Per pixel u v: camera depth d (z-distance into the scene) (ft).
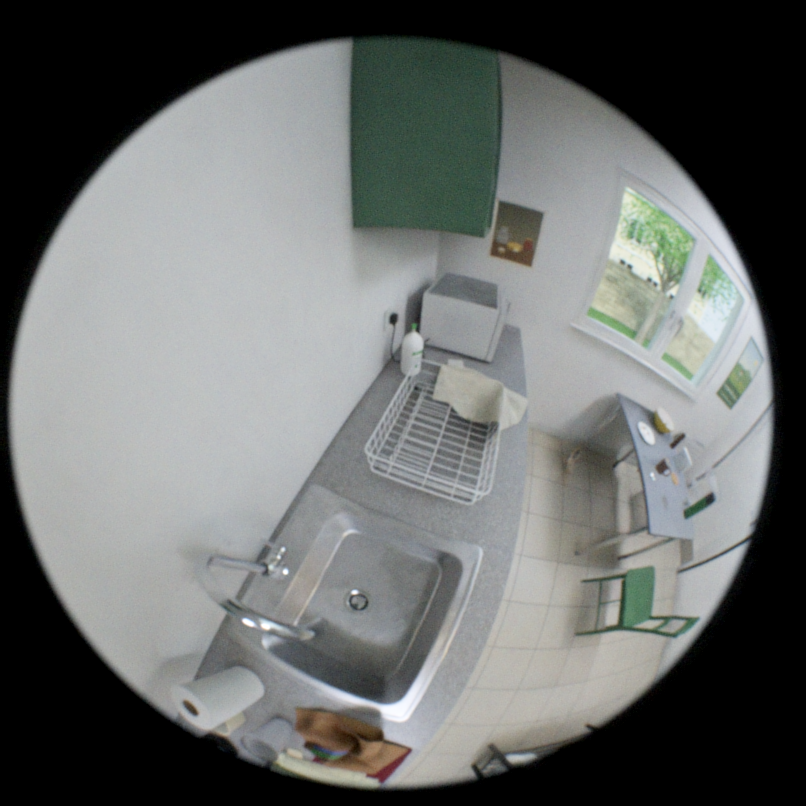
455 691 0.749
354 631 1.485
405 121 0.597
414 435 2.378
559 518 4.260
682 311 1.717
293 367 1.431
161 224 0.325
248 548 1.364
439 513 1.832
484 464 2.143
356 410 2.595
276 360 1.257
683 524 1.453
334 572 1.899
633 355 3.122
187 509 0.820
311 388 1.712
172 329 0.587
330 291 1.491
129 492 0.489
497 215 2.796
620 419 4.332
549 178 1.787
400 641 1.422
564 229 2.387
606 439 4.998
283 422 1.504
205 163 0.292
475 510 1.835
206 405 0.869
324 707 0.620
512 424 2.458
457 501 1.830
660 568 2.341
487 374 3.067
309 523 1.738
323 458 2.180
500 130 1.293
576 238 2.381
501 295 3.059
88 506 0.270
